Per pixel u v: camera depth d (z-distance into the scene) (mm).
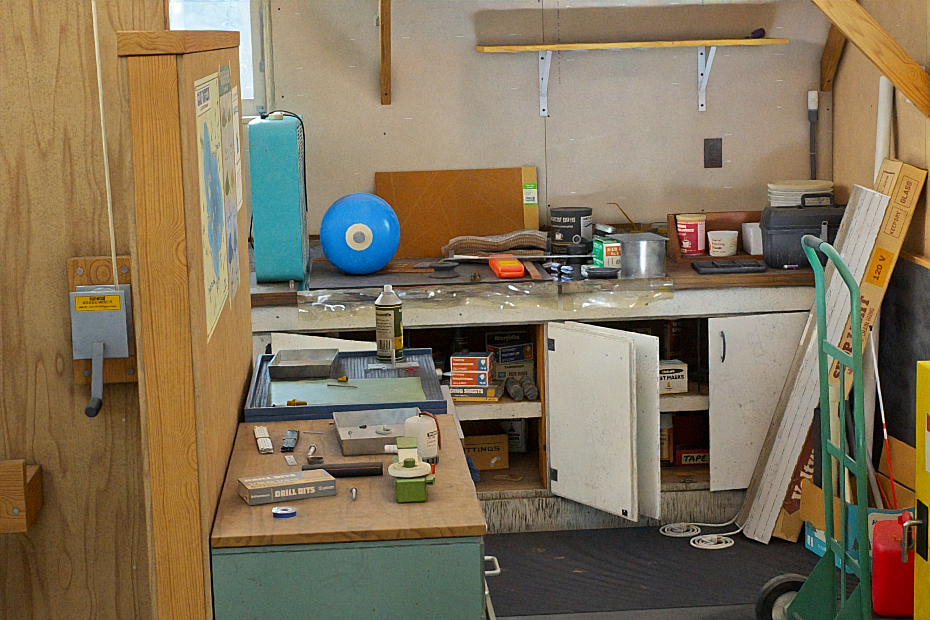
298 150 6539
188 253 2904
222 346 3480
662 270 6254
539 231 6765
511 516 6250
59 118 3639
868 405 6114
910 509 5639
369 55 6828
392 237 6297
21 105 3629
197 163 3050
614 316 6170
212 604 3006
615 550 6010
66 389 3723
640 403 5892
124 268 3650
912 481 5772
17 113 3631
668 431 6502
